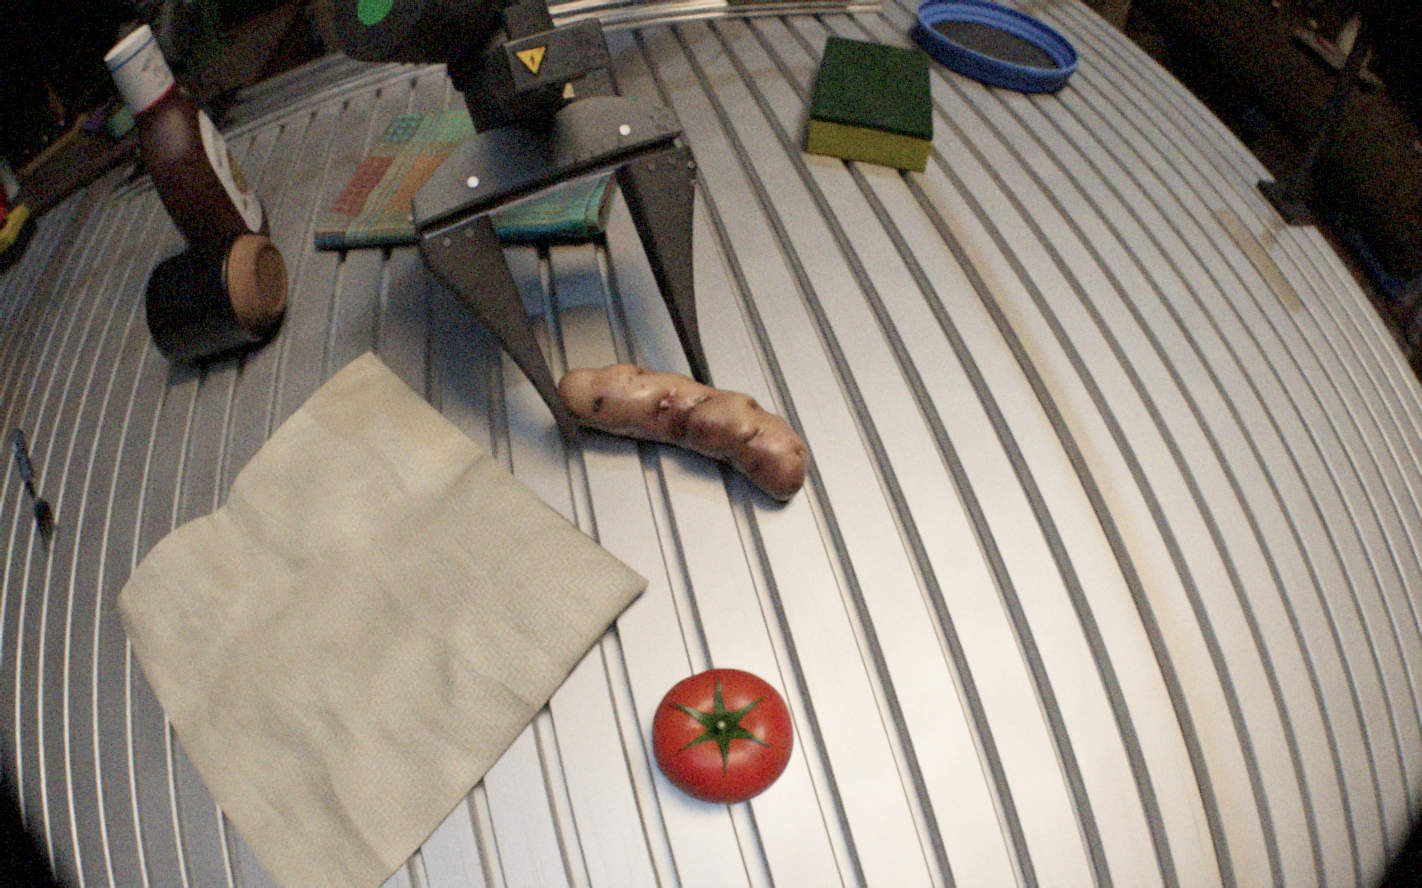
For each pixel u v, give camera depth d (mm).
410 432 377
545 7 299
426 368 415
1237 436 390
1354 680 299
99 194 582
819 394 402
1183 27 1865
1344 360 432
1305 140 1544
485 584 327
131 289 475
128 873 240
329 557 344
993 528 360
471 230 311
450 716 297
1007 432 393
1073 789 300
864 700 317
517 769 300
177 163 348
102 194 580
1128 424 394
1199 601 337
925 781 296
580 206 449
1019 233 477
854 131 490
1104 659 326
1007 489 372
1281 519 359
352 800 280
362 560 345
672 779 269
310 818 272
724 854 282
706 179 499
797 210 482
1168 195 520
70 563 339
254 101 596
